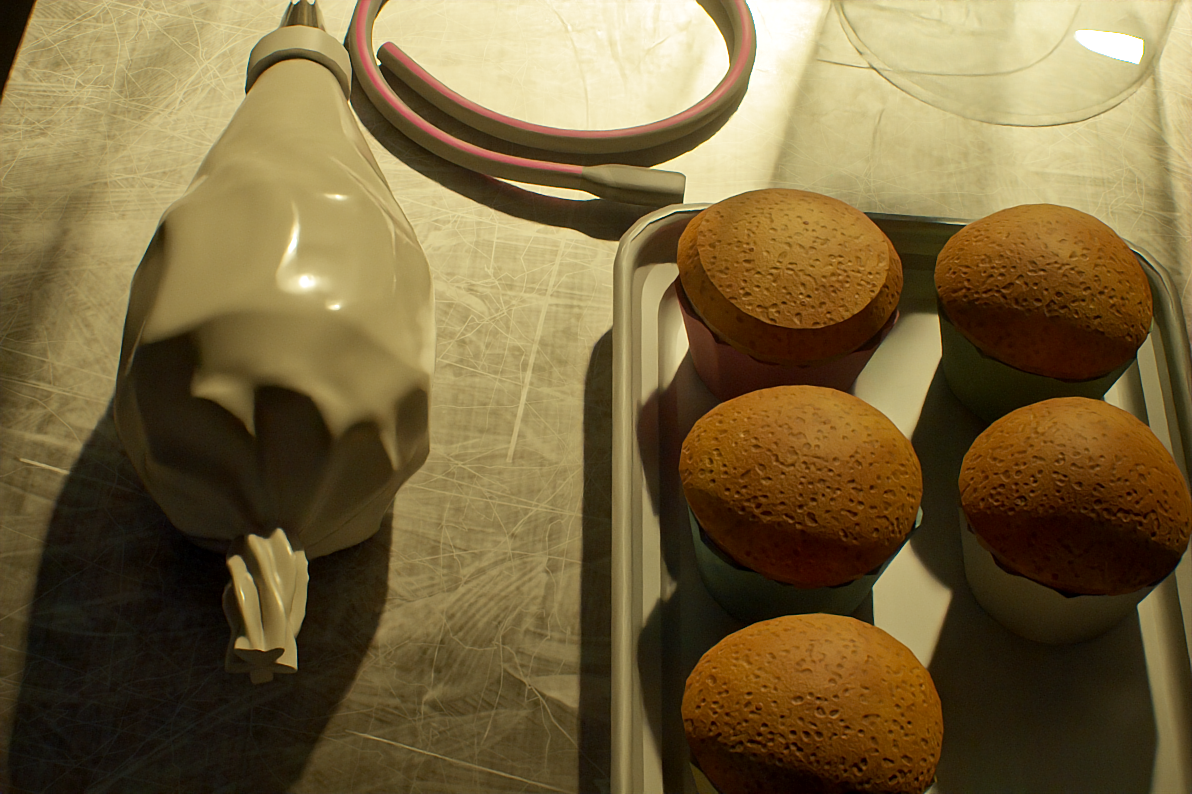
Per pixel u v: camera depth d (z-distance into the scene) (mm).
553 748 608
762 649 571
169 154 736
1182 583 643
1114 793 606
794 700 559
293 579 576
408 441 616
